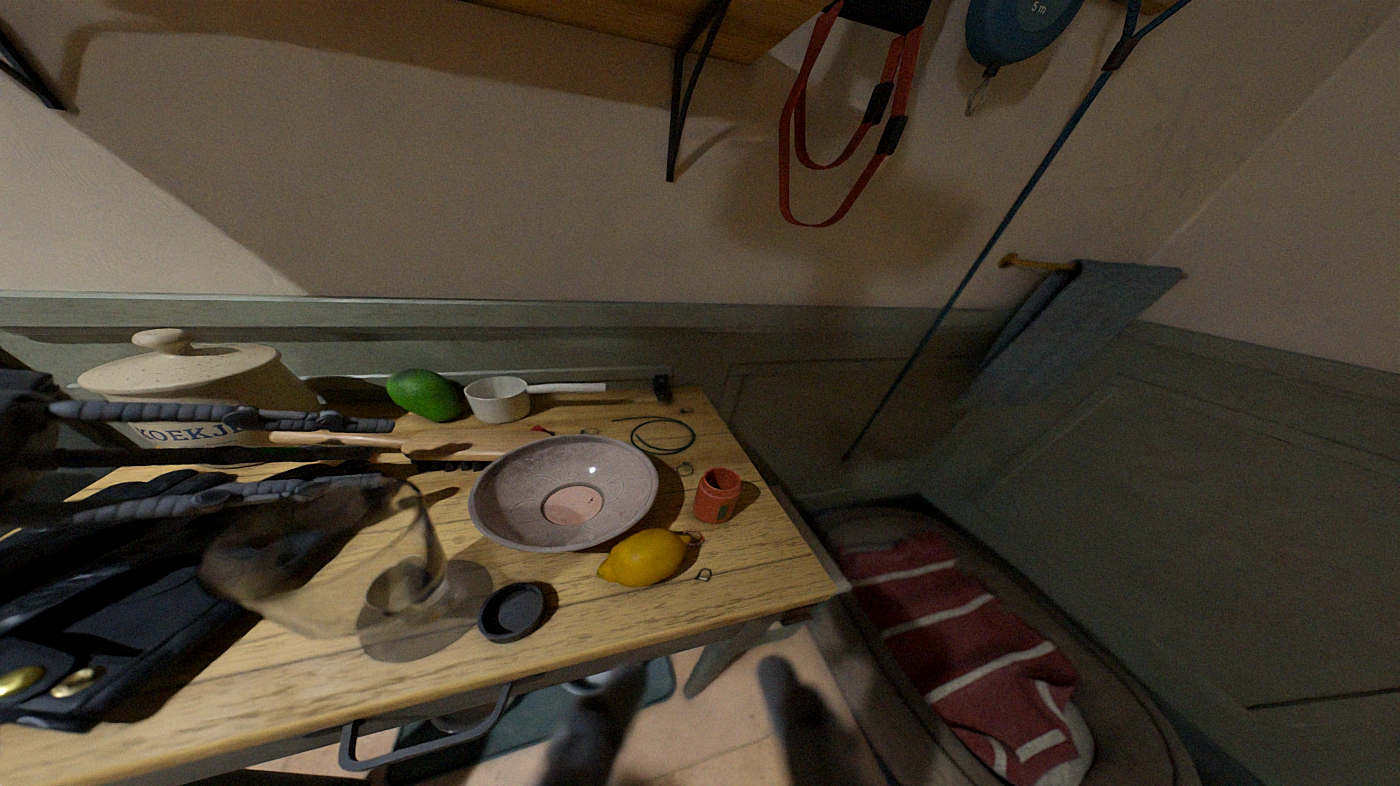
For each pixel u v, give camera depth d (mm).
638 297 475
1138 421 709
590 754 93
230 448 264
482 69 300
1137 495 718
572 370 522
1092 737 671
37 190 285
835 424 803
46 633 203
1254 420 581
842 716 713
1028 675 749
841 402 751
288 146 302
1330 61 489
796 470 903
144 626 216
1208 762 647
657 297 482
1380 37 473
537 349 491
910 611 846
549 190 369
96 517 188
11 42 239
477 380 494
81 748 176
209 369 304
